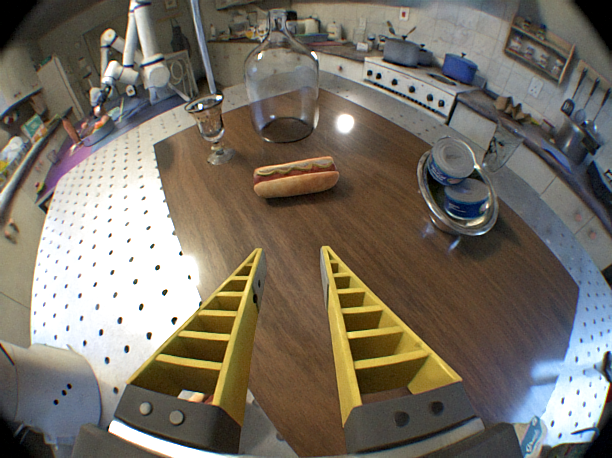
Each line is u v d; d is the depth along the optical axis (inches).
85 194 16.99
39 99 41.56
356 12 49.86
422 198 15.06
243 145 19.22
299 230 13.53
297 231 13.49
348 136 19.80
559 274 10.55
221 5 81.97
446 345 9.19
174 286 11.40
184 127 22.77
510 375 7.47
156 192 16.10
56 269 11.57
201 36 20.59
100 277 11.48
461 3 25.65
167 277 11.72
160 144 20.84
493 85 34.59
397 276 11.63
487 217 11.59
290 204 14.76
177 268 12.08
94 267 11.91
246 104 25.31
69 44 54.91
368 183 15.91
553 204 23.24
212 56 111.50
